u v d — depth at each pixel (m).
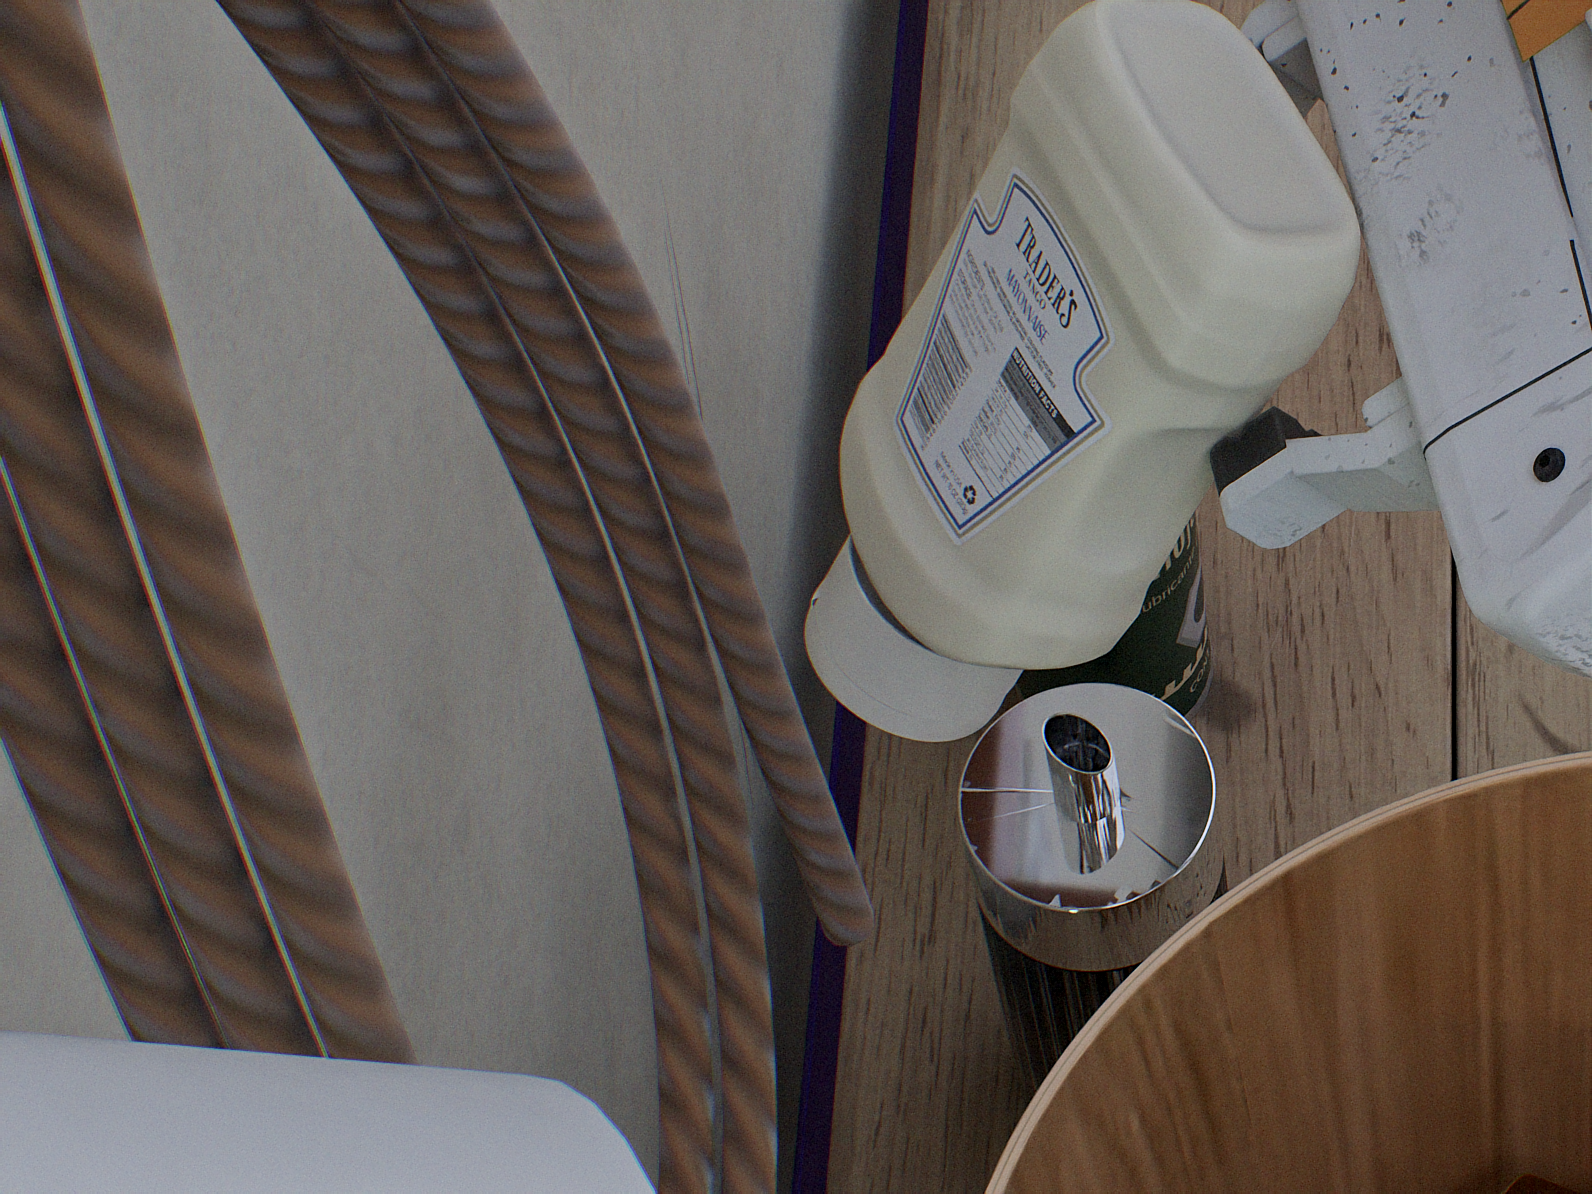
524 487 0.648
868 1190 1.079
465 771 0.822
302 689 0.708
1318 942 0.826
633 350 0.614
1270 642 1.166
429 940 0.793
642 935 0.995
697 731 0.696
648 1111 1.001
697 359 1.069
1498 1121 0.913
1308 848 0.801
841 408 1.310
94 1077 0.213
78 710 0.456
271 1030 0.491
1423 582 1.176
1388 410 0.702
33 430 0.424
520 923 0.869
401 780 0.773
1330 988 0.842
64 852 0.467
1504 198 0.693
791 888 1.210
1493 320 0.685
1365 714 1.153
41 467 0.427
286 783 0.460
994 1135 1.086
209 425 0.657
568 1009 0.914
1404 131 0.713
